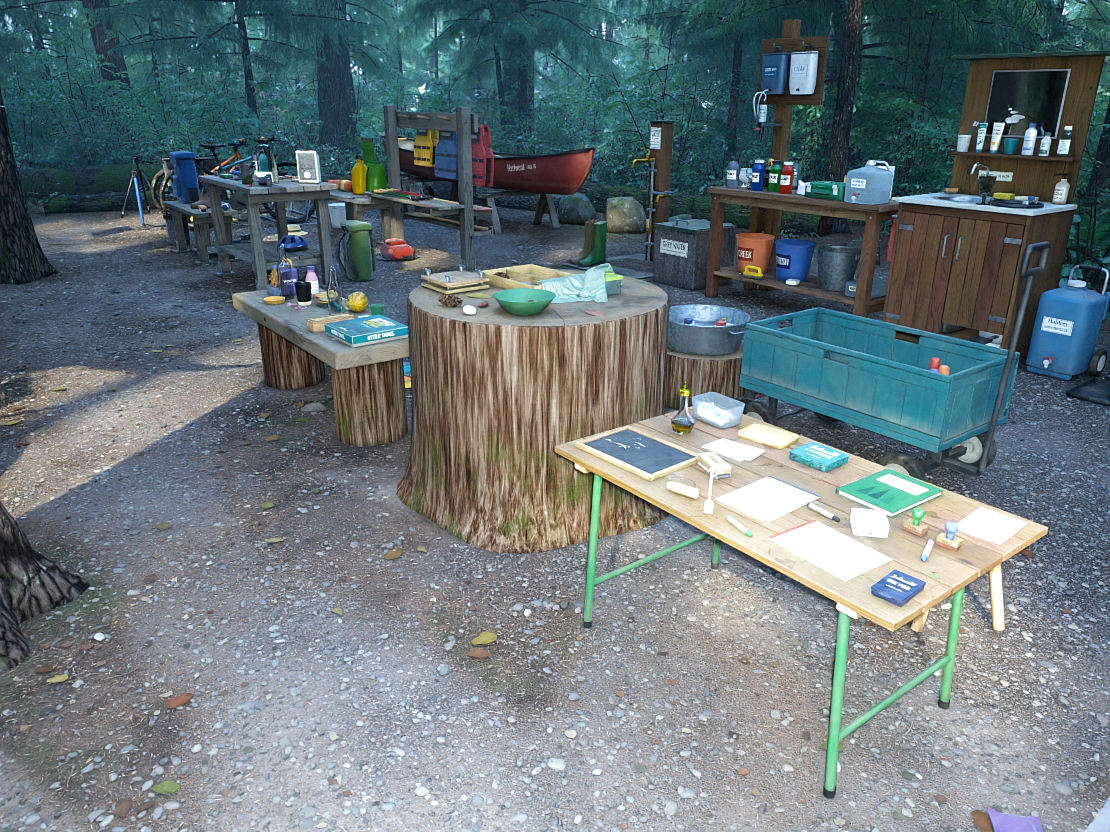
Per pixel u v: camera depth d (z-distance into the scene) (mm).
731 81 13188
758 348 3416
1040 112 4635
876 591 1538
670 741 1908
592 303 2789
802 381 3274
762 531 1772
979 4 10655
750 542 1727
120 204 10664
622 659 2193
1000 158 4862
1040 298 4446
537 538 2706
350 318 3588
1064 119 4554
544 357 2539
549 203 9510
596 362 2590
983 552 1696
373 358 3338
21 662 2162
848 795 1768
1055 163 4636
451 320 2581
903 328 3403
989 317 4607
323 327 3520
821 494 1941
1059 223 4550
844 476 2035
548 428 2624
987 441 2970
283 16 14197
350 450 3480
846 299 5301
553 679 2115
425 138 7433
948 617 2384
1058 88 4539
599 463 2097
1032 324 4714
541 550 2704
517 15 15845
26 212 6566
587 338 2551
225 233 6805
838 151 9076
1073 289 4357
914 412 2915
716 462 2037
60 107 15777
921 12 9898
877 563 1647
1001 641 2278
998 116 4815
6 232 6421
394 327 3416
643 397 2777
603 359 2603
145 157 14373
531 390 2577
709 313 4207
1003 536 1753
